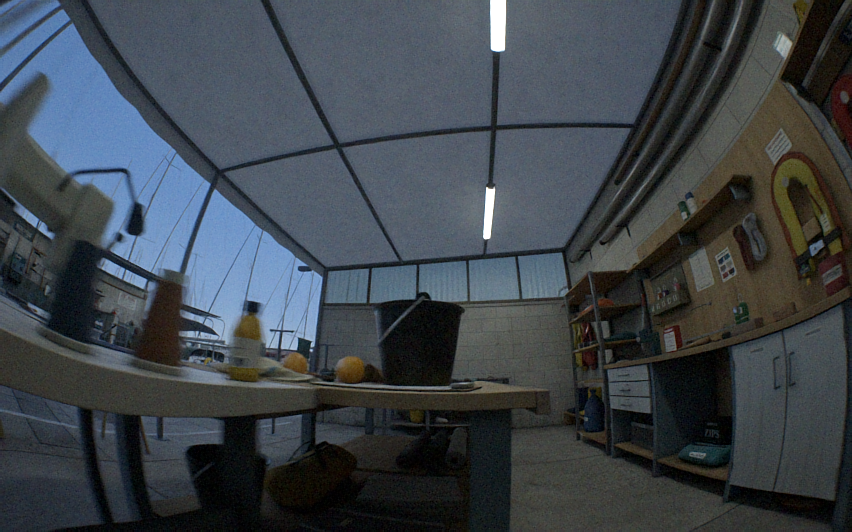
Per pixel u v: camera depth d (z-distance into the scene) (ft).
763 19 1.872
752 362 2.504
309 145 8.613
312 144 8.589
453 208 12.325
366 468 5.043
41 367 0.224
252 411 0.971
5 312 0.248
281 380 1.914
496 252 16.820
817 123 1.767
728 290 4.713
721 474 2.436
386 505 2.930
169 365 0.748
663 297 6.920
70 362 0.321
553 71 6.450
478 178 10.649
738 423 2.441
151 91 5.453
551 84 6.842
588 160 9.670
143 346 0.705
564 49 5.807
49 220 0.843
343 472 3.880
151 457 3.782
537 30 5.419
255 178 9.708
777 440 1.536
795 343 1.773
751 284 4.014
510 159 9.709
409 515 2.637
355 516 2.497
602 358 7.839
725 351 4.618
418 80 6.741
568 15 4.940
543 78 6.684
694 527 1.757
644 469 4.804
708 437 3.979
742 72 3.231
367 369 4.085
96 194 1.166
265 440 8.347
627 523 2.696
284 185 10.217
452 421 12.850
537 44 5.769
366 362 15.174
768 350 2.241
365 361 15.202
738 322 3.070
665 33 4.869
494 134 8.446
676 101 5.356
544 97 7.273
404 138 8.477
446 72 6.568
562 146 9.056
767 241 3.561
